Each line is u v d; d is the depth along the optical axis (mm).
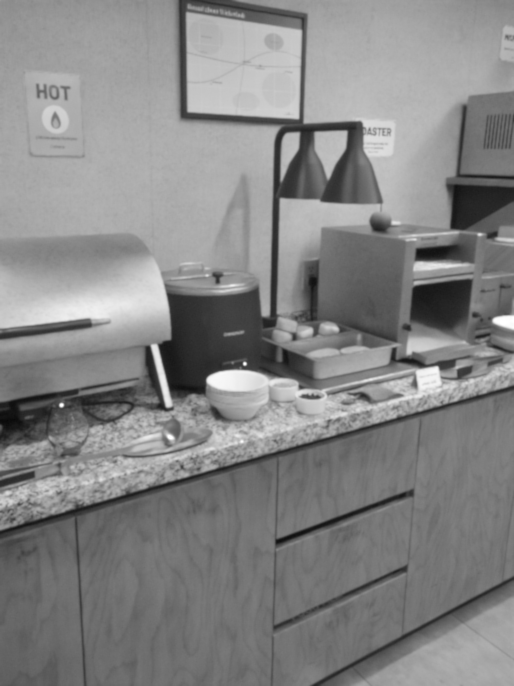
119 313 1436
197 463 1391
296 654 1752
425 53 2407
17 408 1373
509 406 2049
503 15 2587
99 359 1478
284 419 1572
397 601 1956
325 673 1841
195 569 1485
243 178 2097
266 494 1555
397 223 2266
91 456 1298
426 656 2072
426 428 1841
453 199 2672
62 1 1677
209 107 1963
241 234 2142
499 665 2044
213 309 1654
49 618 1303
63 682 1357
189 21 1867
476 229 2805
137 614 1423
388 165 2435
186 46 1872
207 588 1519
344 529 1744
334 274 2180
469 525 2079
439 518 1978
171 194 1969
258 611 1632
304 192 1866
